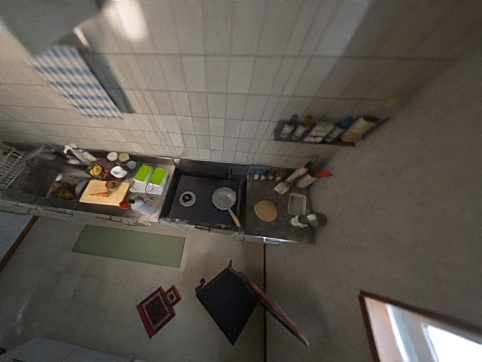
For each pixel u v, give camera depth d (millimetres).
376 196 494
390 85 406
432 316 333
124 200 897
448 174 341
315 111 509
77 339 1299
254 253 1550
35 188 1086
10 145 1079
